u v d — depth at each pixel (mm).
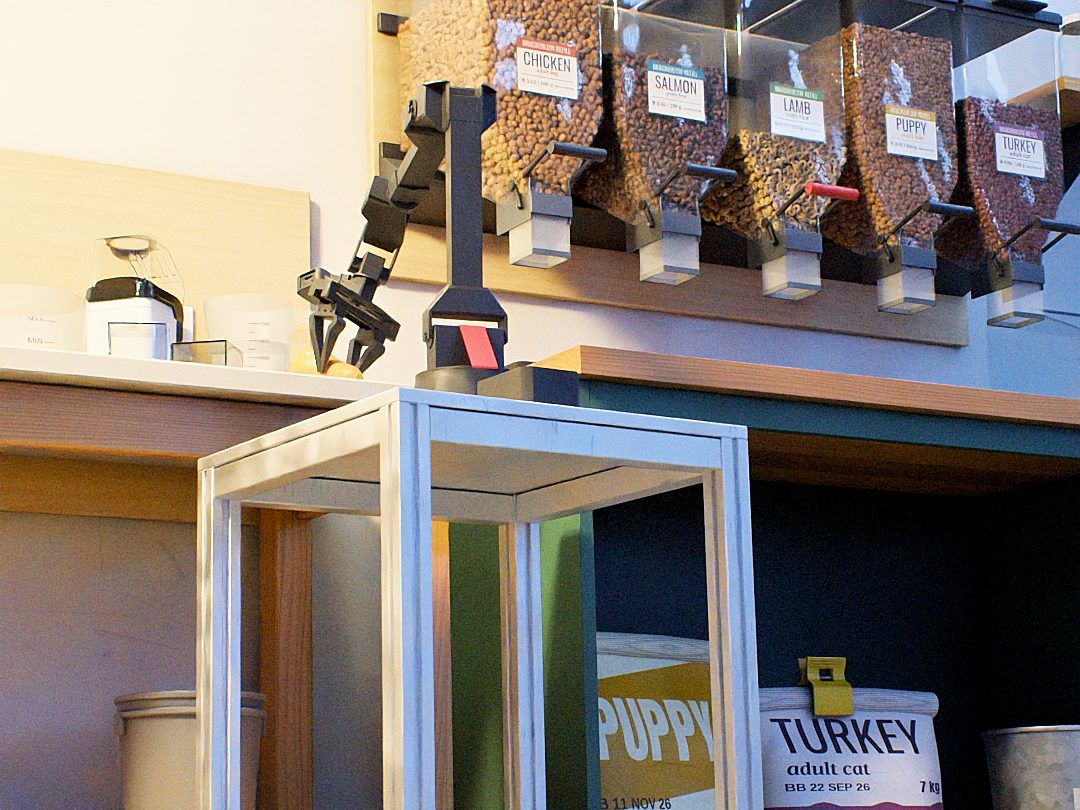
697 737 3445
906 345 4299
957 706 4187
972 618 4241
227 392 2996
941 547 4235
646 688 3455
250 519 3547
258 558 3568
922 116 3963
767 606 4016
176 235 3569
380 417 2539
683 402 3296
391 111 3803
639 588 3889
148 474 3477
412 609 2476
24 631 3364
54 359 2877
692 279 4051
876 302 4252
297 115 3739
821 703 3618
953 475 4057
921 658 4165
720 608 2742
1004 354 4417
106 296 3296
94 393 2943
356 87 3804
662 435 2710
